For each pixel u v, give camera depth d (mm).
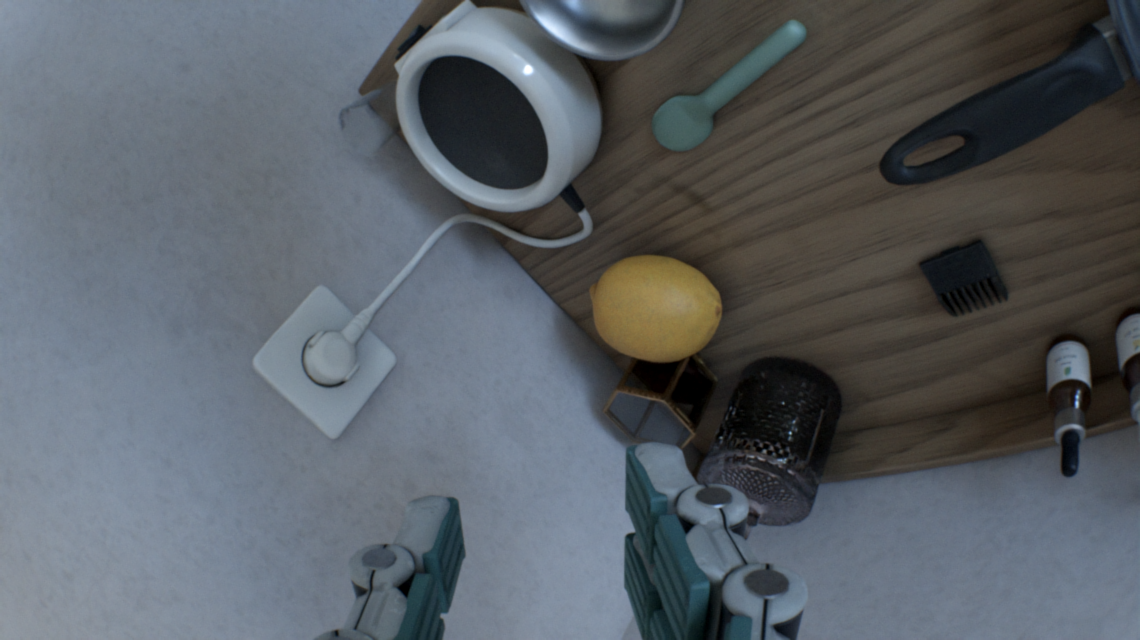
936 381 423
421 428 460
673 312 417
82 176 324
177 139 380
